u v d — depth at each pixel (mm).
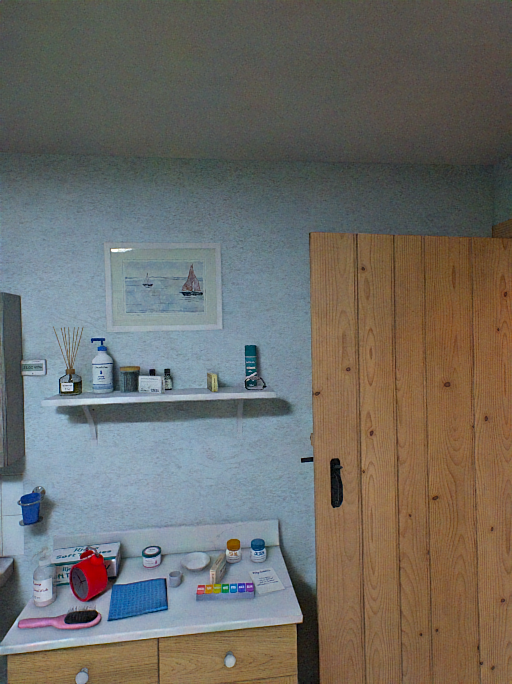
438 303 1542
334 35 963
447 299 1550
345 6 880
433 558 1549
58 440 1553
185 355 1601
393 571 1513
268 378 1639
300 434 1656
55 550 1480
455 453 1565
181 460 1605
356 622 1484
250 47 995
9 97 1182
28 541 1546
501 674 1617
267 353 1637
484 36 982
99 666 1171
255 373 1580
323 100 1223
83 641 1146
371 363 1486
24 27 923
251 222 1623
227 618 1206
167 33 945
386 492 1504
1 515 1528
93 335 1562
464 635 1580
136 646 1182
